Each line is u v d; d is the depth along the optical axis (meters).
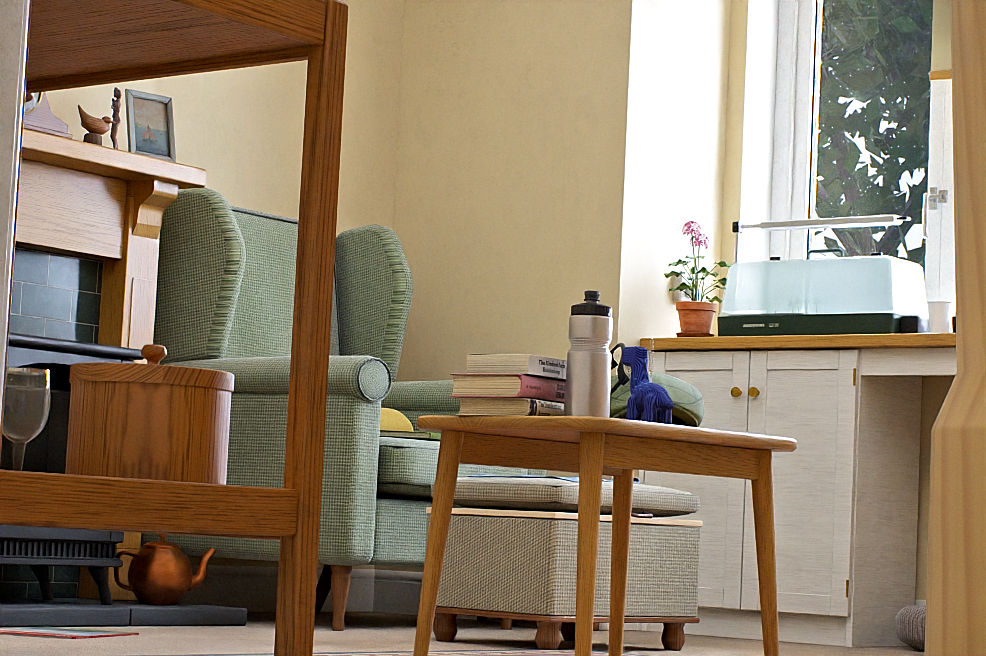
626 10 5.973
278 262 5.808
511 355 3.603
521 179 6.130
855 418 5.573
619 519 4.068
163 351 1.955
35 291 5.125
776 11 6.456
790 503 5.663
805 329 5.726
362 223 6.292
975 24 0.568
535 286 6.064
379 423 5.105
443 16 6.360
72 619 4.682
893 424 5.730
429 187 6.327
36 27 2.005
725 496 5.781
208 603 5.758
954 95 0.578
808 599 5.596
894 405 5.736
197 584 5.128
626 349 3.762
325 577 5.942
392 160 6.401
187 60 2.118
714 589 5.765
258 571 5.910
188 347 5.397
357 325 5.965
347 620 5.652
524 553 4.660
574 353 3.587
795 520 5.649
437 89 6.346
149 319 5.300
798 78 6.419
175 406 1.894
